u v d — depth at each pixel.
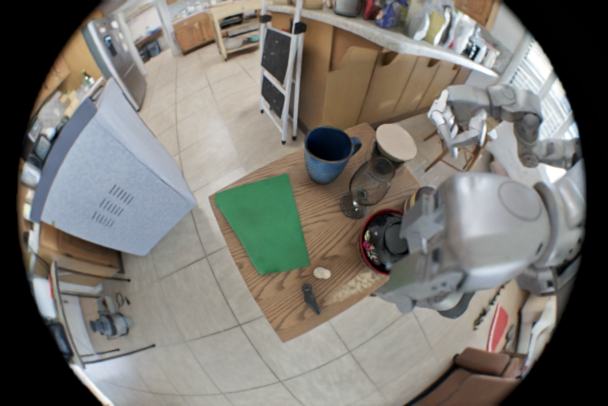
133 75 1.275
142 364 0.566
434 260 0.093
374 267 0.260
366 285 0.326
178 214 0.948
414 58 0.711
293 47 0.608
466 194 0.078
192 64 1.979
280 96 0.960
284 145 1.255
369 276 0.332
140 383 0.444
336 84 0.741
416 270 0.088
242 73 1.687
